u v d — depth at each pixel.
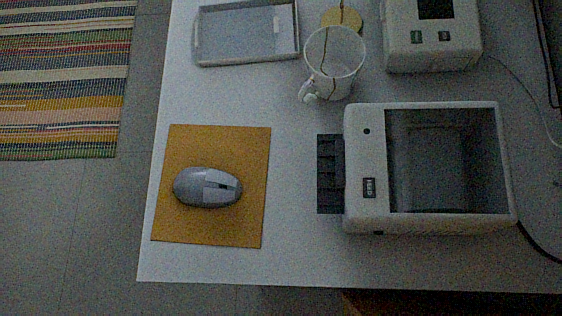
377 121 0.482
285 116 0.639
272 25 0.666
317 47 0.601
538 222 0.552
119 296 1.305
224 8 0.705
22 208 1.435
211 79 0.673
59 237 1.388
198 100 0.664
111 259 1.345
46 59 1.620
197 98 0.665
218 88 0.667
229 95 0.661
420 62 0.602
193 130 0.645
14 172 1.483
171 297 1.287
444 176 0.491
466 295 1.036
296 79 0.657
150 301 1.290
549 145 0.582
